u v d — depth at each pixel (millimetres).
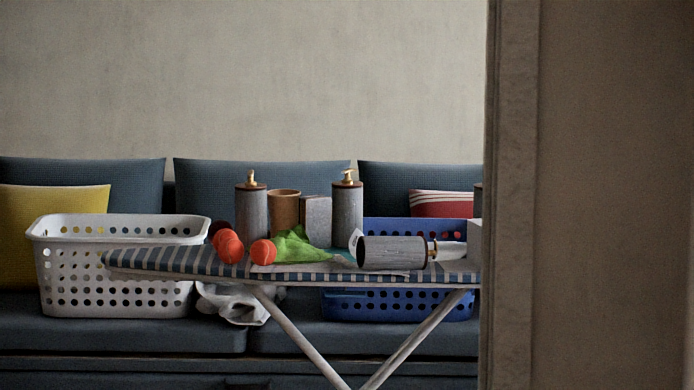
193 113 6915
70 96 6907
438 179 6687
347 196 4982
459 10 6843
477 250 4825
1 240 6505
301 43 6867
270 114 6914
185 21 6856
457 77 6886
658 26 2947
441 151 6934
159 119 6920
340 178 6731
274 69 6885
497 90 2966
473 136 6924
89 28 6863
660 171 2987
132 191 6694
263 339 6102
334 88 6896
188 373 6136
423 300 6140
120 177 6697
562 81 2963
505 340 3021
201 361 6118
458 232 6501
